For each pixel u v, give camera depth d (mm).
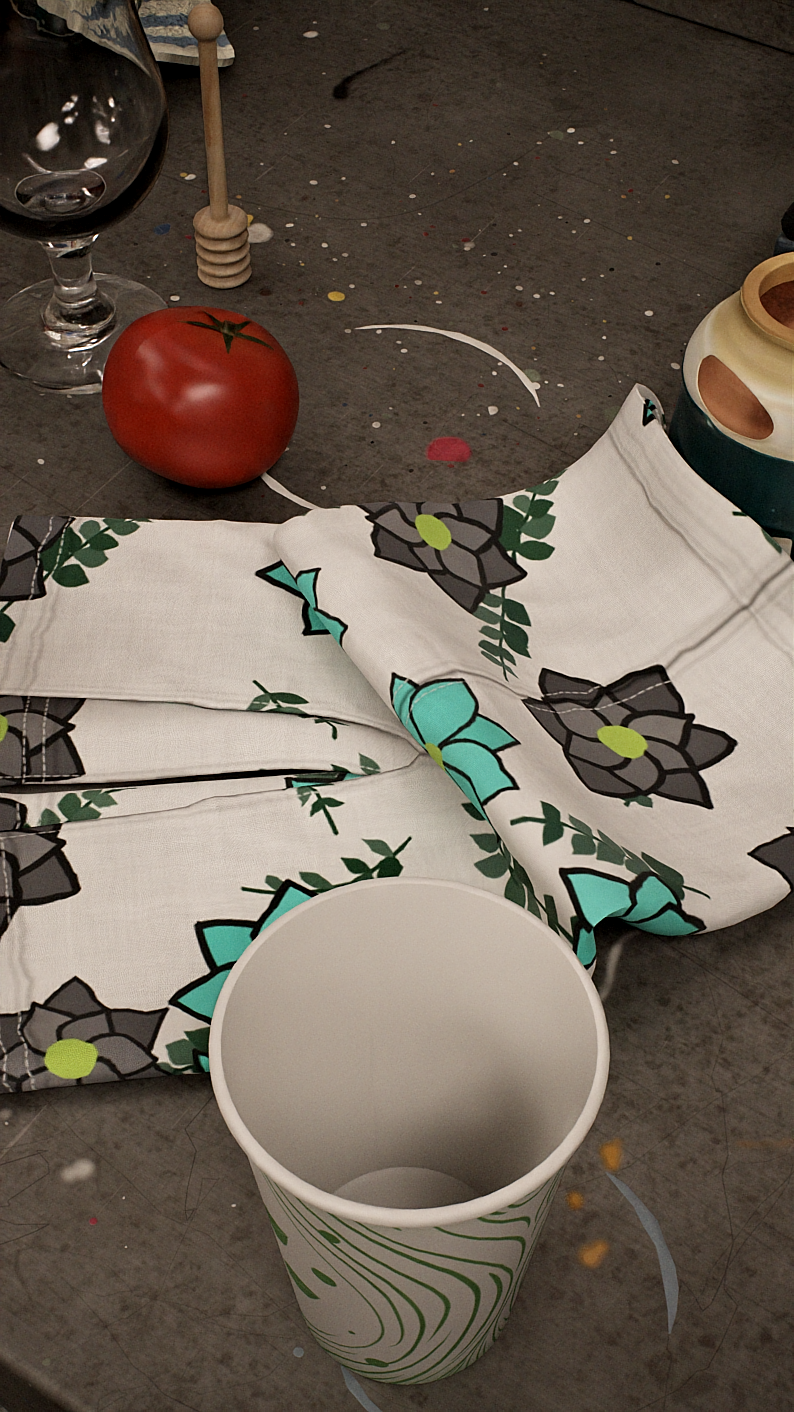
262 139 795
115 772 564
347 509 601
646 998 518
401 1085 454
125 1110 495
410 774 561
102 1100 497
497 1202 359
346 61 836
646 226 755
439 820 551
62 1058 492
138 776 565
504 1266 401
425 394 686
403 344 705
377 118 806
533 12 864
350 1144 464
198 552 622
